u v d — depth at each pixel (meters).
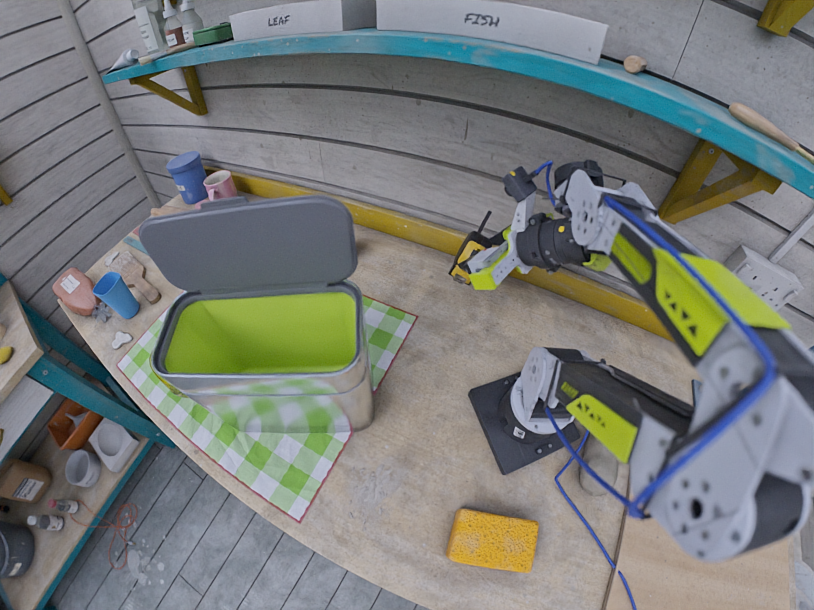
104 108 0.820
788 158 0.139
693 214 0.318
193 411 0.440
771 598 0.193
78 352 0.985
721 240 0.361
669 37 0.232
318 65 0.483
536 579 0.298
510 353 0.522
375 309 0.579
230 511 1.009
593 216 0.242
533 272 0.598
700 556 0.086
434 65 0.410
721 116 0.175
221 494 1.049
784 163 0.143
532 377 0.359
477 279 0.369
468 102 0.436
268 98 0.583
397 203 0.664
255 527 0.981
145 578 0.773
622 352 0.517
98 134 0.846
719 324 0.107
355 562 0.321
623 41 0.266
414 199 0.632
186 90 0.655
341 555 0.326
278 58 0.497
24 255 0.725
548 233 0.336
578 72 0.199
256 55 0.310
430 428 0.442
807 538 0.519
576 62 0.204
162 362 0.282
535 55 0.206
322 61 0.474
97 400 0.751
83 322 0.542
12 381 0.463
